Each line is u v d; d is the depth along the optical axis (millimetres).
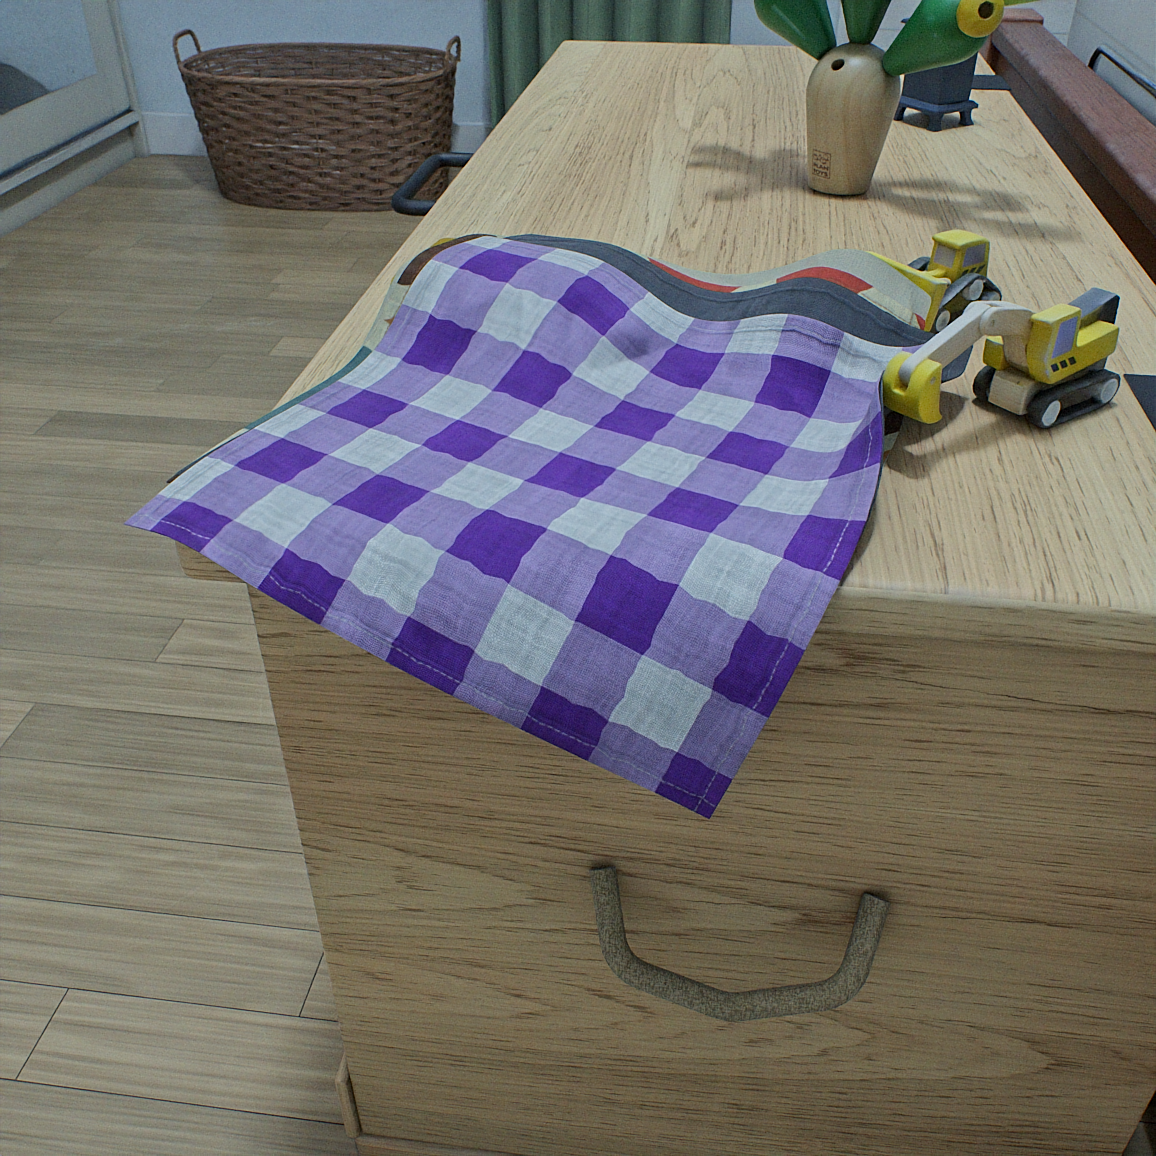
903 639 414
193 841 909
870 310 502
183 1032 770
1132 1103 554
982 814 458
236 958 819
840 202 741
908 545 409
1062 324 457
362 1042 615
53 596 1182
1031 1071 550
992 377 495
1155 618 381
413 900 539
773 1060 573
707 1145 627
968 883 482
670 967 542
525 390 494
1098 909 480
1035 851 466
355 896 543
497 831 503
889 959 517
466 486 435
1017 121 916
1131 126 923
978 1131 585
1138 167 825
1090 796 445
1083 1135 574
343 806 507
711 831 485
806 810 470
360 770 492
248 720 1026
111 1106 727
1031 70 1135
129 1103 729
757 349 503
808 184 766
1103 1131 570
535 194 756
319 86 2066
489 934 546
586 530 406
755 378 498
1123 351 548
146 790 955
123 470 1397
